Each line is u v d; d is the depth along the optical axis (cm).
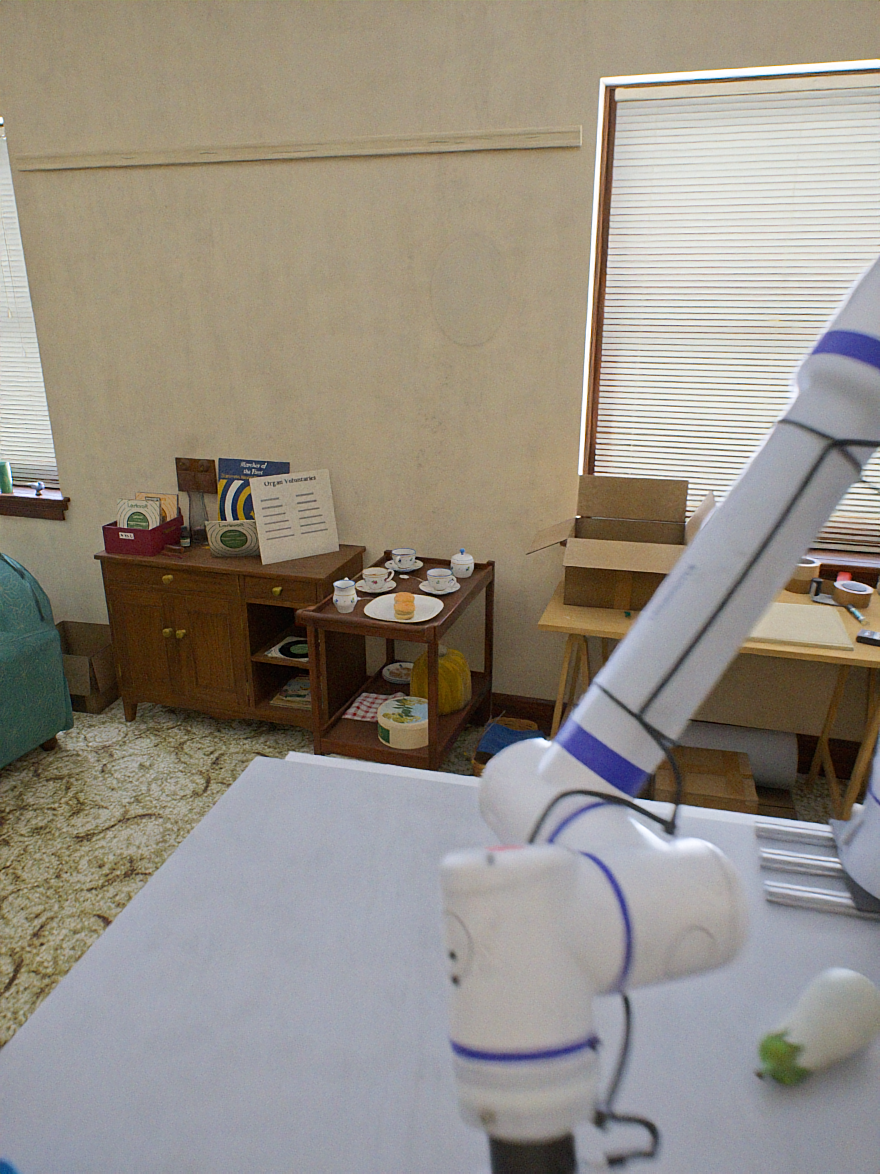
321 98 281.8
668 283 280.1
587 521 280.3
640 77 255.6
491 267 283.6
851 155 254.5
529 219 275.3
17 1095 86.3
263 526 305.2
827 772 273.8
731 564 71.3
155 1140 81.8
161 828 276.1
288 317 310.0
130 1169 79.1
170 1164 79.5
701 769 266.9
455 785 139.9
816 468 69.6
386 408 310.4
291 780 141.2
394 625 245.3
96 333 335.3
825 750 283.4
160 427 340.8
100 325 333.6
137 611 323.6
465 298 289.4
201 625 316.9
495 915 54.9
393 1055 90.8
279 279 306.3
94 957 104.0
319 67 278.8
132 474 352.0
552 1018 53.5
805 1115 84.3
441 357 298.4
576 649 319.6
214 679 323.5
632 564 243.0
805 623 245.3
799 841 125.3
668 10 246.0
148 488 351.9
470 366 296.5
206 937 107.2
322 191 291.6
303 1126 83.1
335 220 293.6
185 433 338.3
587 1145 81.3
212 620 314.7
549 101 262.5
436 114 273.1
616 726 71.5
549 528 280.6
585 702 74.5
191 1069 89.2
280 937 107.2
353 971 101.9
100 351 337.4
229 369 323.6
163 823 278.7
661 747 68.3
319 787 139.3
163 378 333.1
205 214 306.4
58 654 308.0
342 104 280.5
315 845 124.9
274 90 285.4
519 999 53.5
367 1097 86.1
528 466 302.1
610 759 71.2
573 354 285.0
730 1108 85.0
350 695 332.5
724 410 287.7
